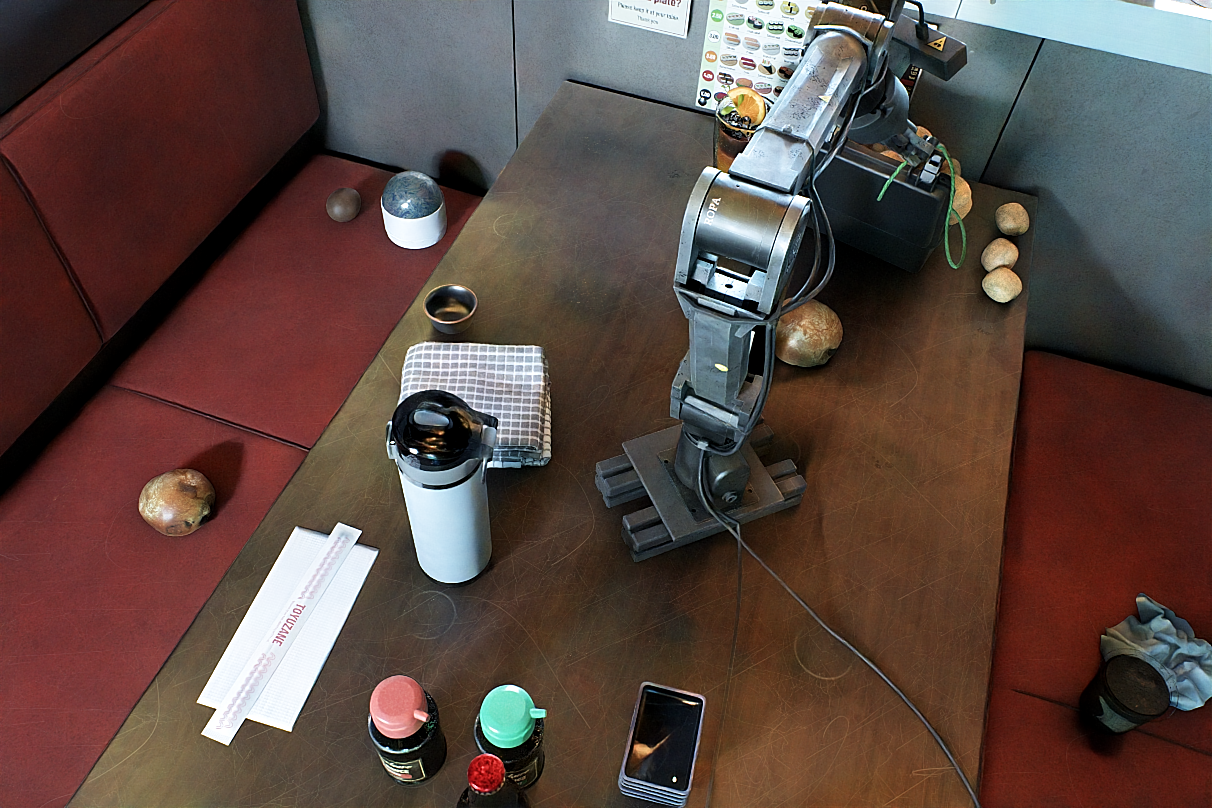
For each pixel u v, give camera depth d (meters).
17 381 1.304
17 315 1.269
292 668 0.951
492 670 0.960
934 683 0.972
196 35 1.440
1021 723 1.242
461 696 0.941
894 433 1.172
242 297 1.649
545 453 1.100
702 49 1.501
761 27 1.425
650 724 0.879
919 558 1.063
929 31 0.955
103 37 1.326
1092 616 1.340
